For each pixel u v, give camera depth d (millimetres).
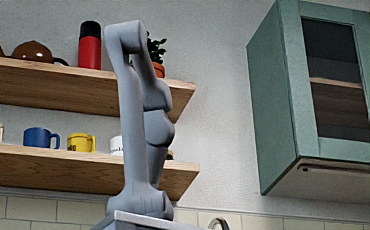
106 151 2399
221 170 2493
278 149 2384
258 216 2437
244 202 2458
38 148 2077
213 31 2782
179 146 2490
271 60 2529
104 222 1130
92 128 2426
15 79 2245
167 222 1153
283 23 2478
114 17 2677
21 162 2096
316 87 2464
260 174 2508
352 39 2748
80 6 2656
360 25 2582
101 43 2604
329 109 2597
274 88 2475
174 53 2677
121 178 2215
